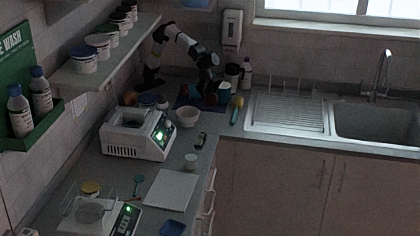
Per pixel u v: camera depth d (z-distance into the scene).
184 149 2.138
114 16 2.039
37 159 1.709
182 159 2.070
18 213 1.619
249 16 2.541
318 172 2.270
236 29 2.490
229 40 2.531
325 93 2.629
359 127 2.586
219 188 2.457
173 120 2.360
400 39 2.424
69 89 1.798
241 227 2.576
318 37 2.517
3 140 1.439
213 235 2.655
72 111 1.955
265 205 2.454
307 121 2.310
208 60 2.268
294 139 2.221
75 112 1.986
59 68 1.788
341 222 2.408
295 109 2.481
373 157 2.137
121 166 2.020
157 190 1.868
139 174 1.961
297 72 2.651
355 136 2.572
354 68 2.568
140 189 1.887
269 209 2.463
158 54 2.504
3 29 1.409
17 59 1.481
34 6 1.568
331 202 2.352
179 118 2.266
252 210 2.492
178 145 2.166
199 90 2.361
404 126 2.518
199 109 2.458
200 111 2.307
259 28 2.566
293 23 2.560
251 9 2.518
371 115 2.537
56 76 1.726
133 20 2.254
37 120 1.547
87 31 2.015
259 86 2.695
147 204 1.796
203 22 2.608
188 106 2.348
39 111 1.576
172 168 2.012
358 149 2.155
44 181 1.782
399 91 2.577
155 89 2.655
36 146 1.690
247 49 2.639
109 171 1.988
